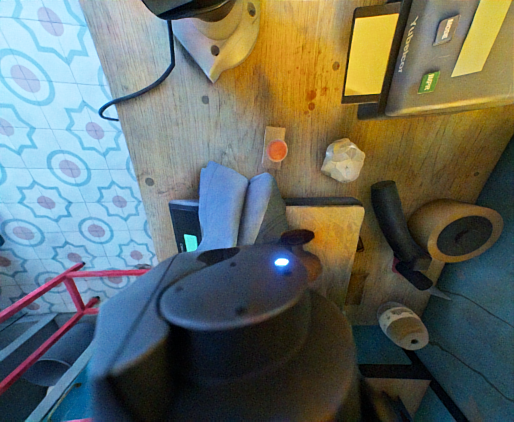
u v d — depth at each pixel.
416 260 0.333
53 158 1.058
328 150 0.281
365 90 0.229
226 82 0.264
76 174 1.094
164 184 0.317
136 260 1.335
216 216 0.209
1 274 1.332
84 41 0.878
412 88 0.199
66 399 1.016
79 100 0.958
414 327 0.380
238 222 0.190
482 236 0.314
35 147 1.036
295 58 0.257
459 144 0.309
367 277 0.412
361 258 0.391
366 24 0.207
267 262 0.075
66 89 0.941
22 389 1.305
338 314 0.059
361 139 0.300
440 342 0.431
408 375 0.451
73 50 0.889
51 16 0.850
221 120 0.282
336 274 0.336
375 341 0.651
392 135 0.299
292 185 0.325
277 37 0.248
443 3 0.176
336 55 0.257
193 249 0.331
